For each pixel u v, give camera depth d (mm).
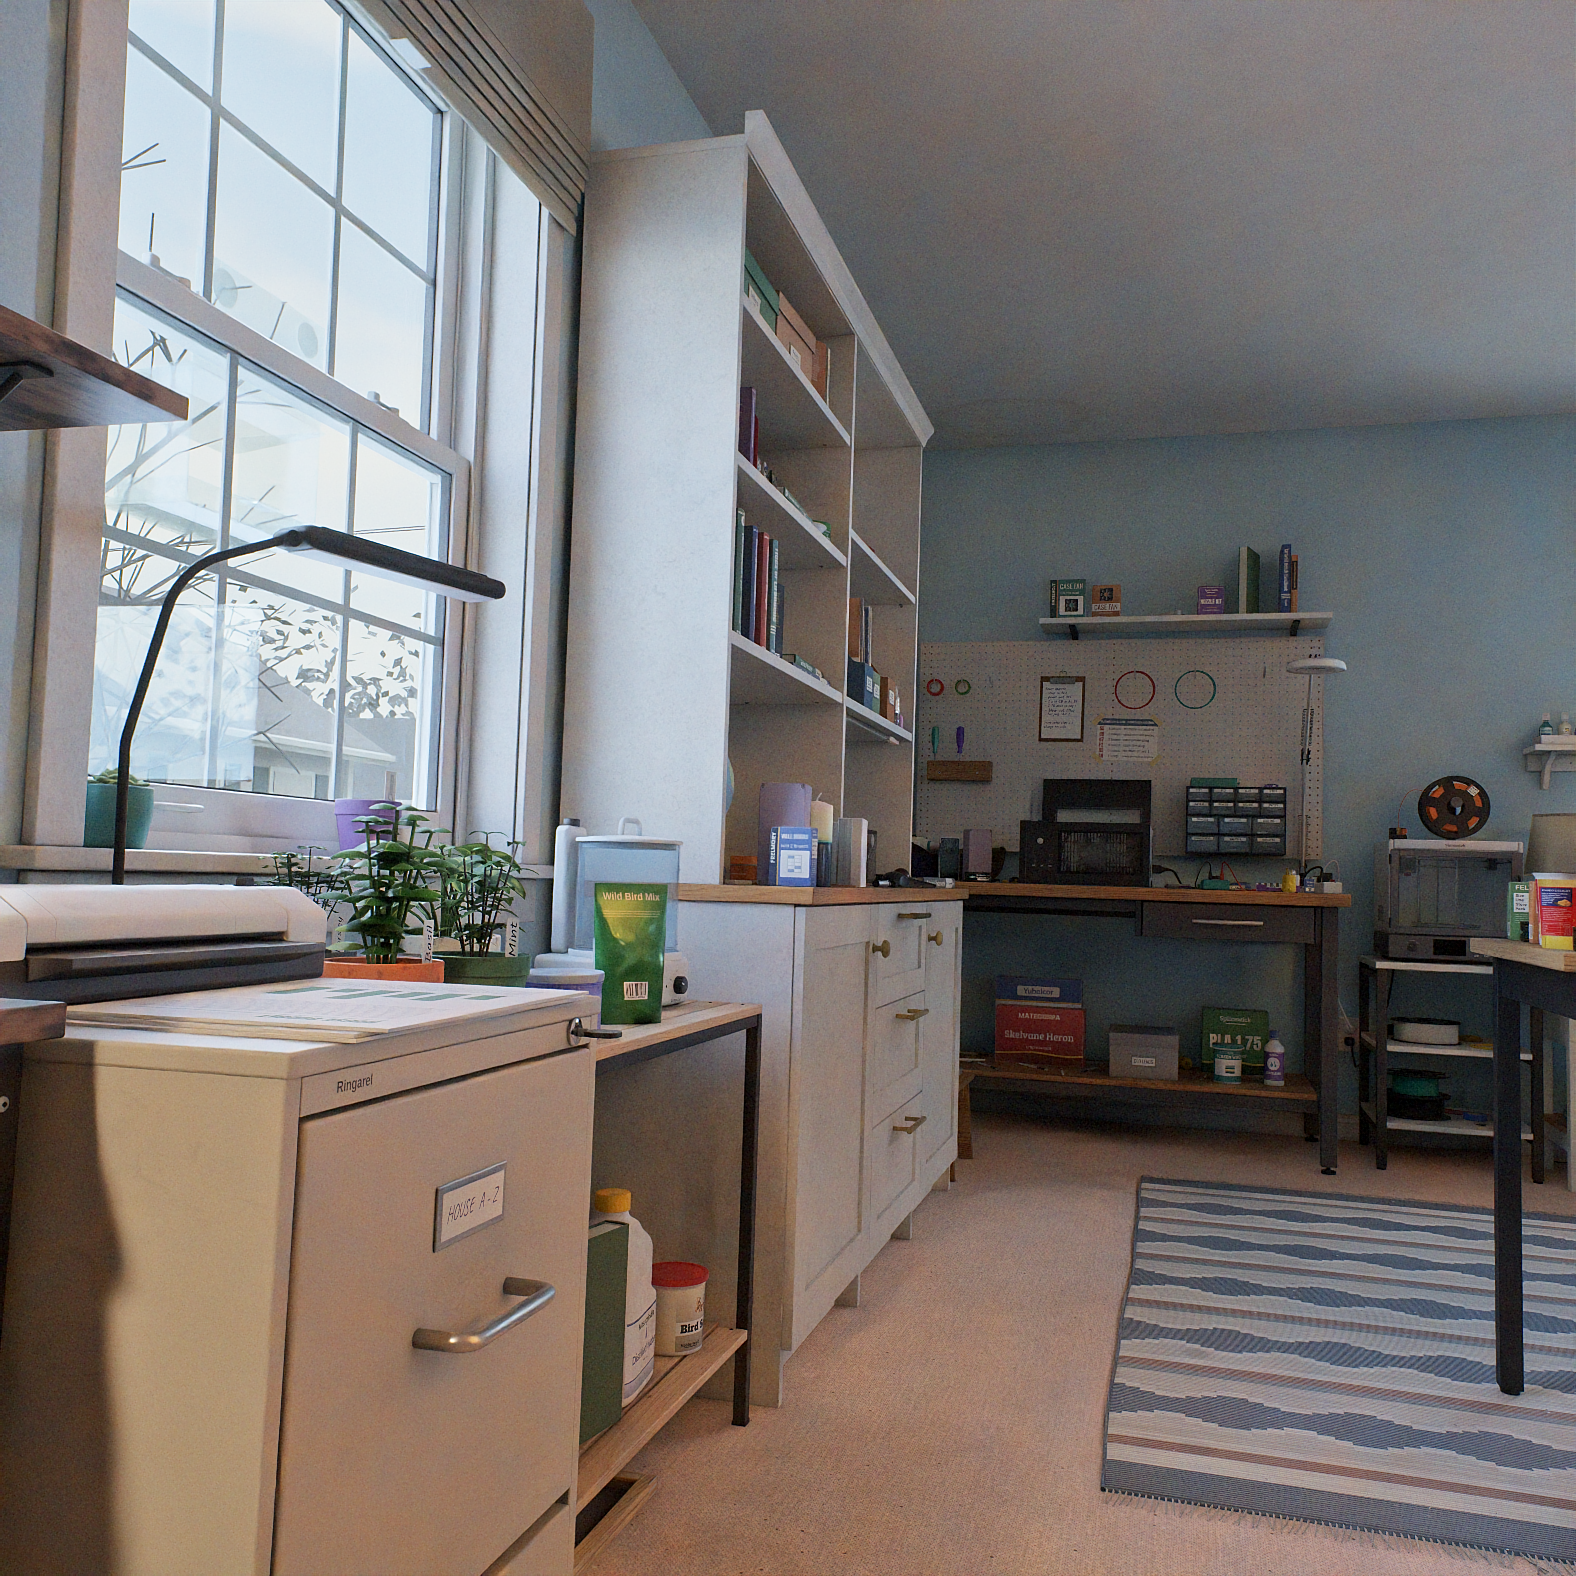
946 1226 3301
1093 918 4945
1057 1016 4665
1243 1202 3649
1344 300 3816
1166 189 3241
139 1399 697
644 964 1788
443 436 2222
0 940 799
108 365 1083
